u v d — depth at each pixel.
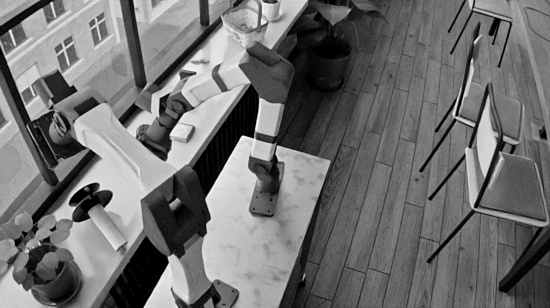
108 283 0.998
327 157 2.436
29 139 1.014
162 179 0.588
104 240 1.075
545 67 1.944
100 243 1.068
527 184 1.725
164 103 1.014
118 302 1.408
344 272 1.915
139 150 0.609
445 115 2.519
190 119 1.427
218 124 1.434
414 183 2.322
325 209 2.171
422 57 3.278
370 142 2.541
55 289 0.895
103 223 1.044
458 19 3.852
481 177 1.745
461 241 2.050
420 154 2.488
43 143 0.771
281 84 0.870
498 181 1.730
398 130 2.632
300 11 2.047
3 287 0.947
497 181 1.730
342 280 1.885
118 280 1.217
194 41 1.722
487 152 1.550
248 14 1.797
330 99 2.816
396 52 3.301
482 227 2.115
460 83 3.056
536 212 1.612
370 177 2.341
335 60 2.652
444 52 3.366
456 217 2.159
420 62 3.222
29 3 0.881
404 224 2.120
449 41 3.512
